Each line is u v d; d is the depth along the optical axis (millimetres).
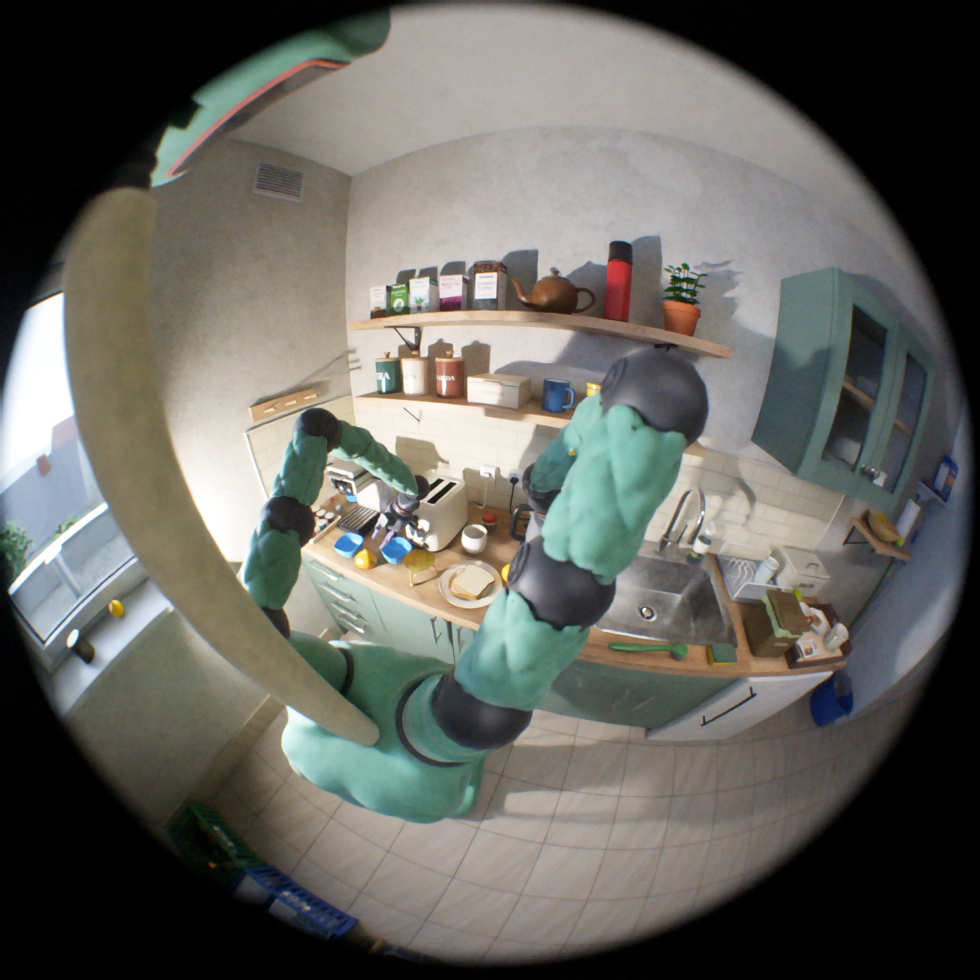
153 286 268
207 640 100
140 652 323
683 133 244
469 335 936
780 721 639
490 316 673
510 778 804
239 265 508
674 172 381
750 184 264
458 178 625
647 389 177
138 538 62
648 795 605
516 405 805
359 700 345
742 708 547
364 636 1291
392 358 936
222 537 721
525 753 920
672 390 167
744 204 330
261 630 137
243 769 529
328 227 748
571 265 700
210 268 418
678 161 346
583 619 202
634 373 184
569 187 550
